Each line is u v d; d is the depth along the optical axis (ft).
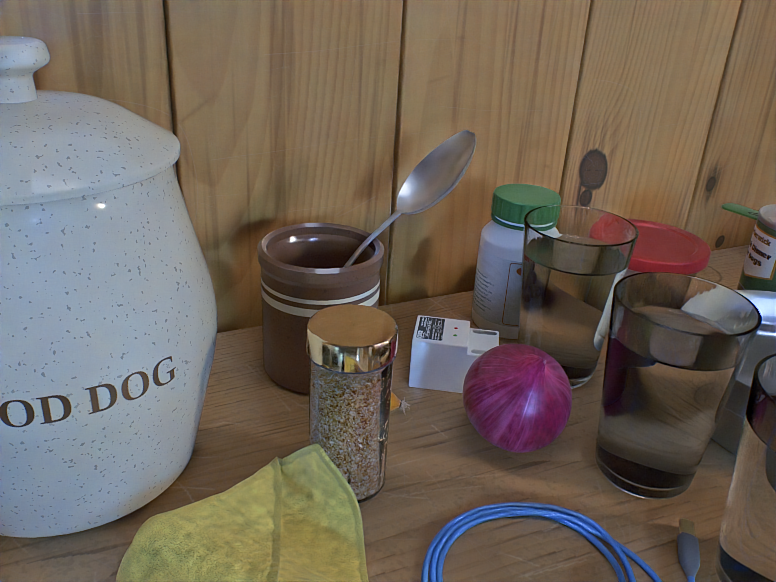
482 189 2.240
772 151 2.720
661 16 2.245
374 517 1.388
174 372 1.246
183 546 1.174
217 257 1.969
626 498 1.471
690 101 2.443
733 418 1.572
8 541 1.290
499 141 2.191
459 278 2.352
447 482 1.487
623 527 1.398
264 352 1.776
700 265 2.075
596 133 2.333
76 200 1.072
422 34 1.943
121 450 1.231
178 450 1.380
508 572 1.285
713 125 2.541
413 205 1.781
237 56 1.768
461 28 1.982
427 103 2.036
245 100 1.821
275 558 1.170
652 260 2.043
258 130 1.867
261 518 1.285
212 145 1.834
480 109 2.116
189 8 1.677
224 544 1.190
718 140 2.577
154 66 1.699
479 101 2.103
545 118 2.225
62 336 1.095
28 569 1.238
